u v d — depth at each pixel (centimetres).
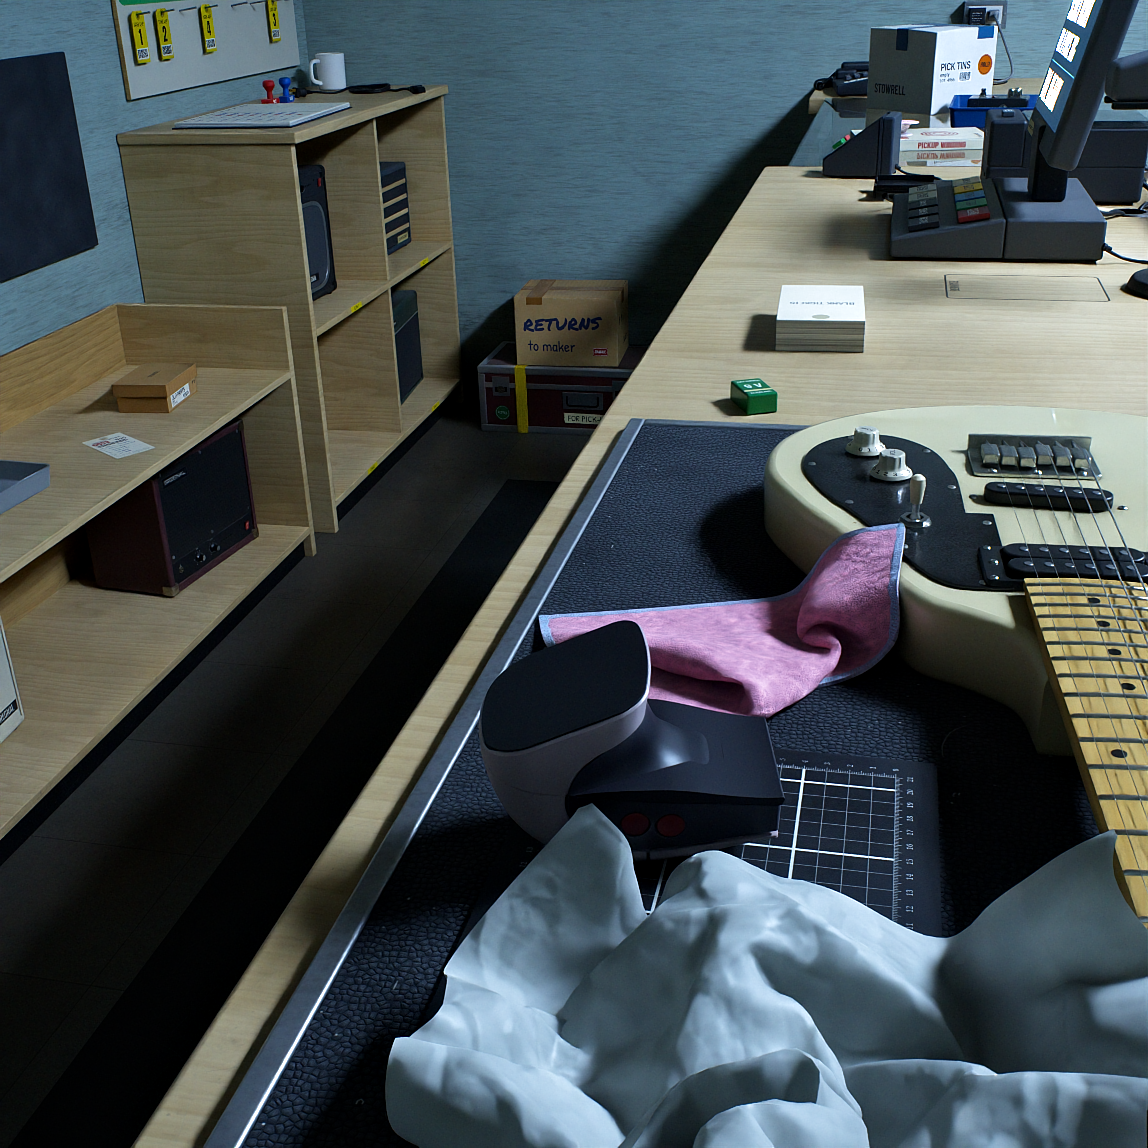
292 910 54.2
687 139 384.5
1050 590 64.5
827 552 74.1
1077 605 62.8
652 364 123.3
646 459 98.2
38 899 206.9
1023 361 120.5
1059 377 115.8
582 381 389.6
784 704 64.5
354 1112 43.5
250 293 312.7
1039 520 74.5
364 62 395.7
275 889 206.8
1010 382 114.9
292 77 389.4
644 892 52.8
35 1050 178.0
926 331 130.7
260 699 260.7
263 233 305.7
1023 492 76.2
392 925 51.9
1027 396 111.3
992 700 65.7
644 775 52.4
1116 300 139.3
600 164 392.9
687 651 66.5
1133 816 47.8
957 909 51.7
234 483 301.9
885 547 70.9
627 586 78.8
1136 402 109.0
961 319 134.3
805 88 371.7
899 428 89.3
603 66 381.2
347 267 361.7
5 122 263.3
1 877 212.2
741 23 368.4
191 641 267.1
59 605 284.1
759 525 86.4
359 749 242.5
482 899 52.7
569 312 384.3
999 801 58.0
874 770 60.0
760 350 126.4
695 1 368.7
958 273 152.7
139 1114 167.1
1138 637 59.9
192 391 287.5
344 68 385.3
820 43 366.1
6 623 274.5
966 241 156.9
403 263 379.9
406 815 58.3
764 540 84.2
